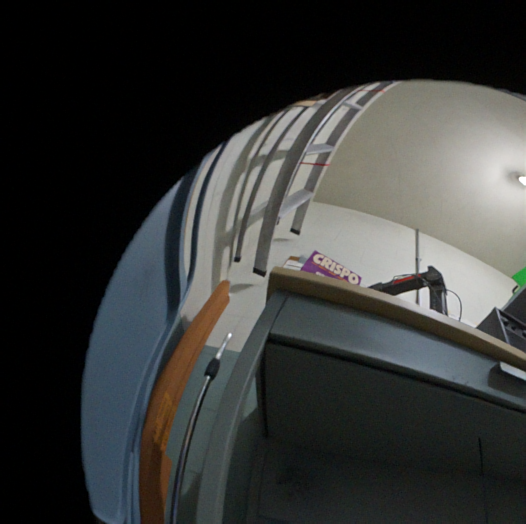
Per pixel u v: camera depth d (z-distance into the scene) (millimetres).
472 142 1001
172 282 228
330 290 407
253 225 763
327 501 664
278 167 558
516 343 920
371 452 724
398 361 431
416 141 1022
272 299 366
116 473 132
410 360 445
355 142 974
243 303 819
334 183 1326
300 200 775
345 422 571
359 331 421
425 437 644
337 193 1423
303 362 393
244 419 672
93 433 67
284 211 685
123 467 154
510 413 549
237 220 588
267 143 297
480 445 641
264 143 280
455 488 870
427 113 722
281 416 542
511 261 2073
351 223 1459
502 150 1032
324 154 646
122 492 139
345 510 676
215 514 211
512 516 929
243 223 617
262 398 487
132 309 130
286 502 608
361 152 1083
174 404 479
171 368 438
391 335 451
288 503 609
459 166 1244
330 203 1501
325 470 699
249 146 220
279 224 1092
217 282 719
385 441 661
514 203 1512
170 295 242
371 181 1364
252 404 704
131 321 138
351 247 1300
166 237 131
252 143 215
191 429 399
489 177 1313
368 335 427
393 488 771
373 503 722
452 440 662
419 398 495
